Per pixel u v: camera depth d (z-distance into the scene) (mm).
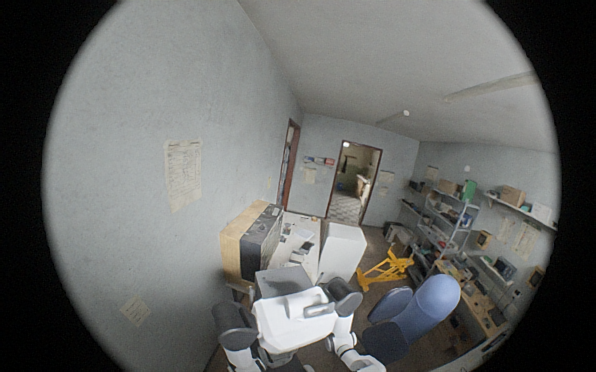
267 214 1309
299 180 3962
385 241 3366
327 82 1495
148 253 372
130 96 226
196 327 604
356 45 726
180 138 488
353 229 2050
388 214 3873
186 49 339
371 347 766
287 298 343
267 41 823
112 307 148
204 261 765
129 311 210
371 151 6999
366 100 1770
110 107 175
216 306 356
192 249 653
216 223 879
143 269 336
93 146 155
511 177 798
